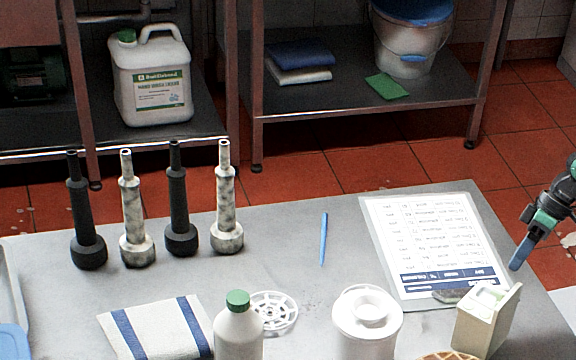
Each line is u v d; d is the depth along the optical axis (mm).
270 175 3117
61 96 2913
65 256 1498
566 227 3188
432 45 3186
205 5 3216
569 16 3878
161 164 3062
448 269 1622
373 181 3187
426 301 1559
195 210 2930
